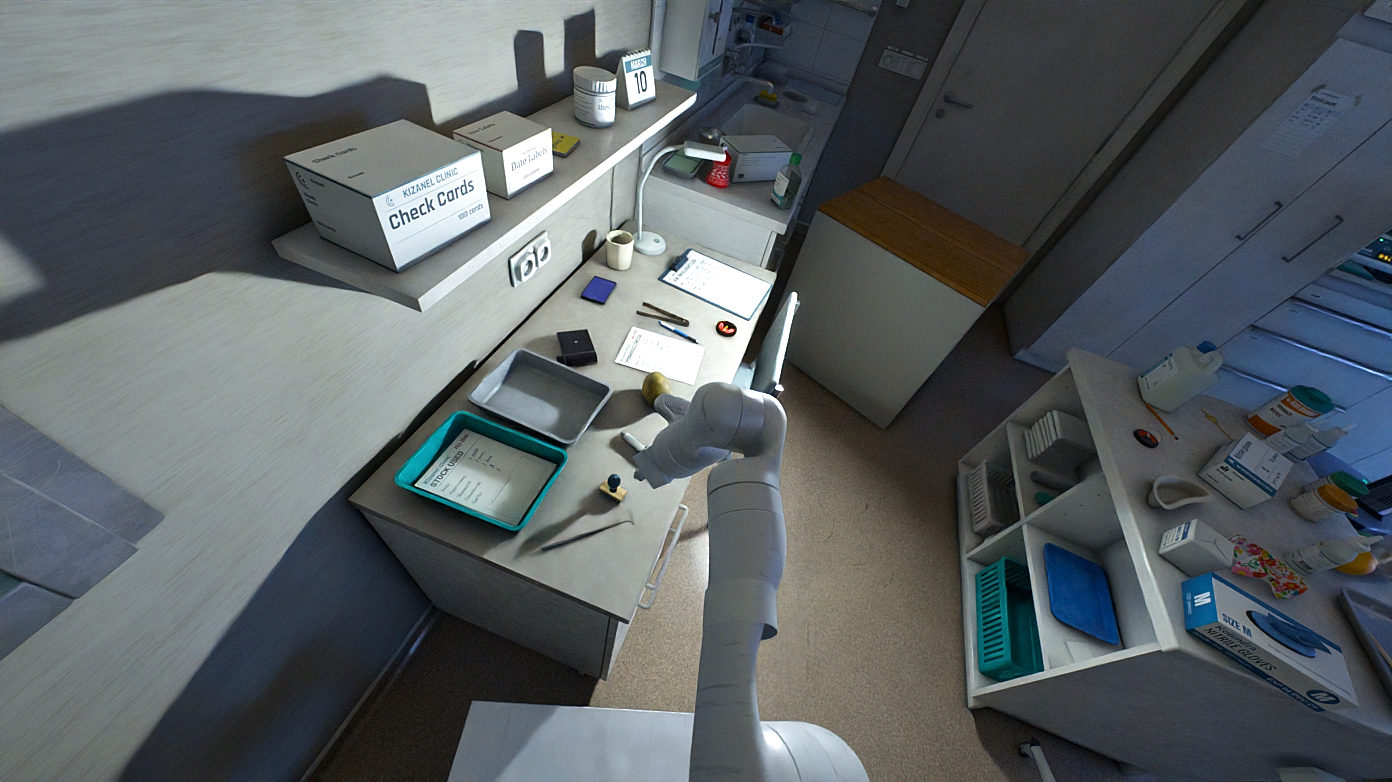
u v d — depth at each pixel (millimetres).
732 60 1939
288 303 627
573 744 839
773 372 1174
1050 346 2718
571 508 925
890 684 1531
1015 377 2770
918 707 1503
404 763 1179
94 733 598
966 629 1683
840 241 1939
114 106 414
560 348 1180
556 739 838
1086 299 2480
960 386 2610
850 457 2118
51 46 370
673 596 1572
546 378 1118
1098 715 1276
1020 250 2045
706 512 1797
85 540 466
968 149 2721
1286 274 2137
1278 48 1860
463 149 597
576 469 982
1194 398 1531
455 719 1254
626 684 1384
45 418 447
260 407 645
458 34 721
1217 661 927
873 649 1592
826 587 1700
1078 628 1297
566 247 1318
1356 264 2105
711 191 1613
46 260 410
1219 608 928
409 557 1031
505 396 1062
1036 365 2880
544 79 954
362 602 1035
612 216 1541
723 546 391
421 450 893
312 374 702
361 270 562
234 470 643
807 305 2206
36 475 452
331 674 1027
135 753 661
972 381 2662
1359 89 1697
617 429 1068
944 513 2022
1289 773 1103
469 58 757
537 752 822
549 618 1011
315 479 782
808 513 1885
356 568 971
